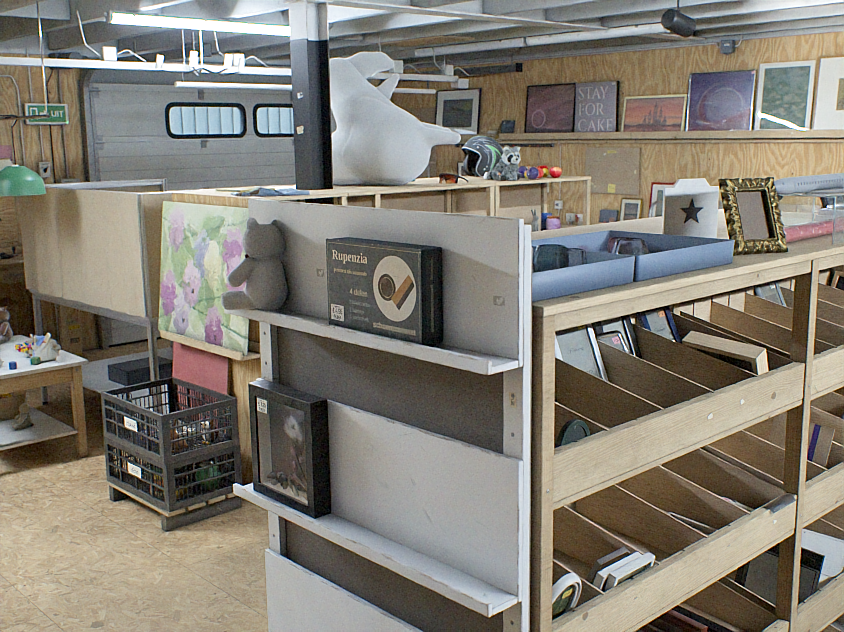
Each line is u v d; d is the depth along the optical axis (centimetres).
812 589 259.7
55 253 598.3
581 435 179.0
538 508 168.2
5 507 471.4
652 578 196.8
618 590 190.4
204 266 474.7
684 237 217.2
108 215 541.7
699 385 210.9
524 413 163.1
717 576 216.3
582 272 172.6
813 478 250.4
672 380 215.8
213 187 875.9
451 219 167.3
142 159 825.4
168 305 502.4
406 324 171.4
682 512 241.6
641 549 224.4
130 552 418.3
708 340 231.8
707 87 742.5
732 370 225.7
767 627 243.0
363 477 196.4
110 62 586.7
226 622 356.9
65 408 642.9
